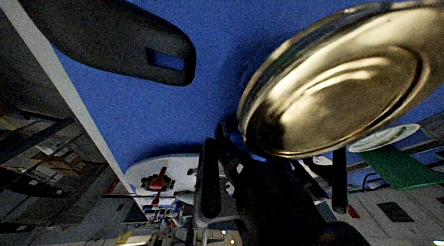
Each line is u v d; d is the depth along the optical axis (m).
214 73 0.108
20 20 0.076
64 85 0.111
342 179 0.109
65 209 1.495
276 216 0.062
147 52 0.092
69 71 0.100
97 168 1.923
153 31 0.073
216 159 0.078
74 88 0.113
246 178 0.077
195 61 0.097
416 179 0.181
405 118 0.179
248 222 0.056
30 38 0.083
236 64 0.103
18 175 0.933
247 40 0.089
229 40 0.089
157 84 0.113
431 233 0.195
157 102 0.130
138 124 0.156
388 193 0.245
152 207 0.734
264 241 0.051
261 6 0.076
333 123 0.051
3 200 2.089
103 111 0.135
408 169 0.190
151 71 0.090
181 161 0.185
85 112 0.137
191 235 1.548
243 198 0.064
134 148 0.202
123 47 0.073
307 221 0.068
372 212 0.255
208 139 0.093
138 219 3.856
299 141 0.062
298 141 0.062
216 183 0.062
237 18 0.079
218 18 0.079
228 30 0.084
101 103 0.126
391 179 0.205
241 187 0.071
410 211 0.217
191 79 0.108
